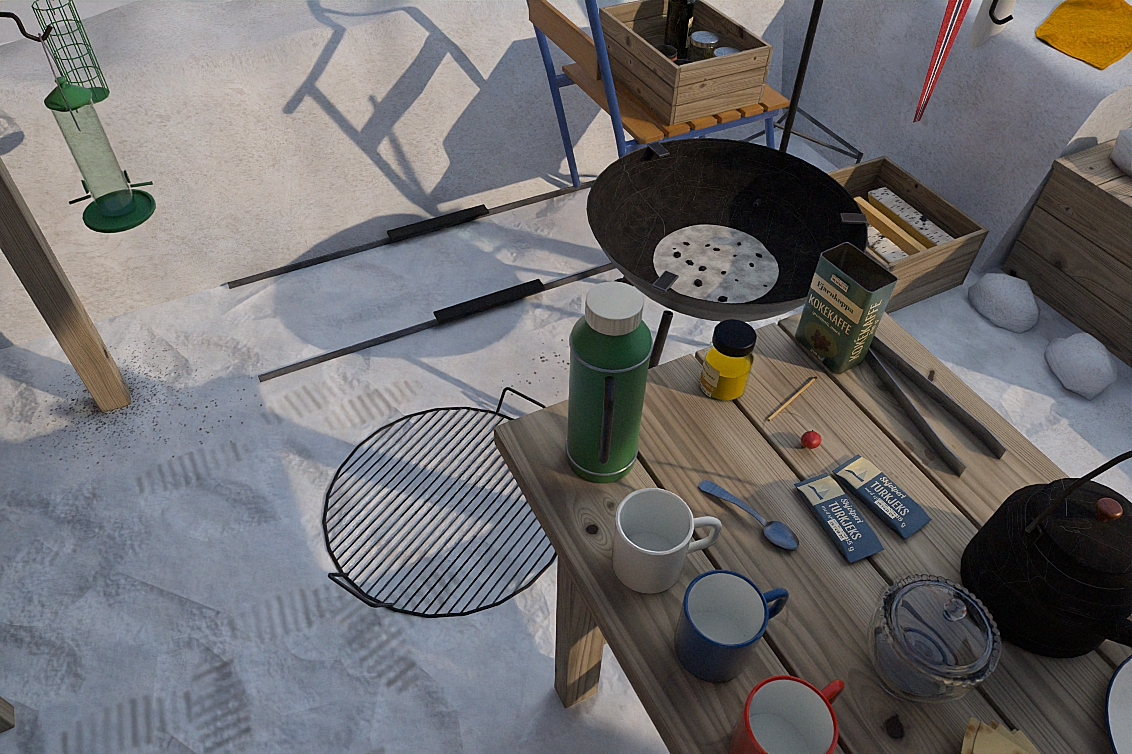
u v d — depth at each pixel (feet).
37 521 5.655
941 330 7.172
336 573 5.259
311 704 4.815
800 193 6.095
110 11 7.109
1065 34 7.120
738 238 6.132
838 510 2.966
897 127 8.308
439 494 5.879
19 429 6.224
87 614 5.180
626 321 2.518
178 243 7.111
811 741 2.373
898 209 7.656
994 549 2.597
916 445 3.237
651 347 2.682
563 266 7.695
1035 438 6.330
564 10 7.885
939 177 7.961
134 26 6.895
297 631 5.136
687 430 3.273
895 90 8.266
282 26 7.206
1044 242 7.260
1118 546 2.367
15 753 4.574
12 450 6.082
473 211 8.114
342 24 7.237
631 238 6.033
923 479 3.121
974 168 7.623
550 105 8.247
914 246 7.271
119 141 6.567
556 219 8.210
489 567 5.475
